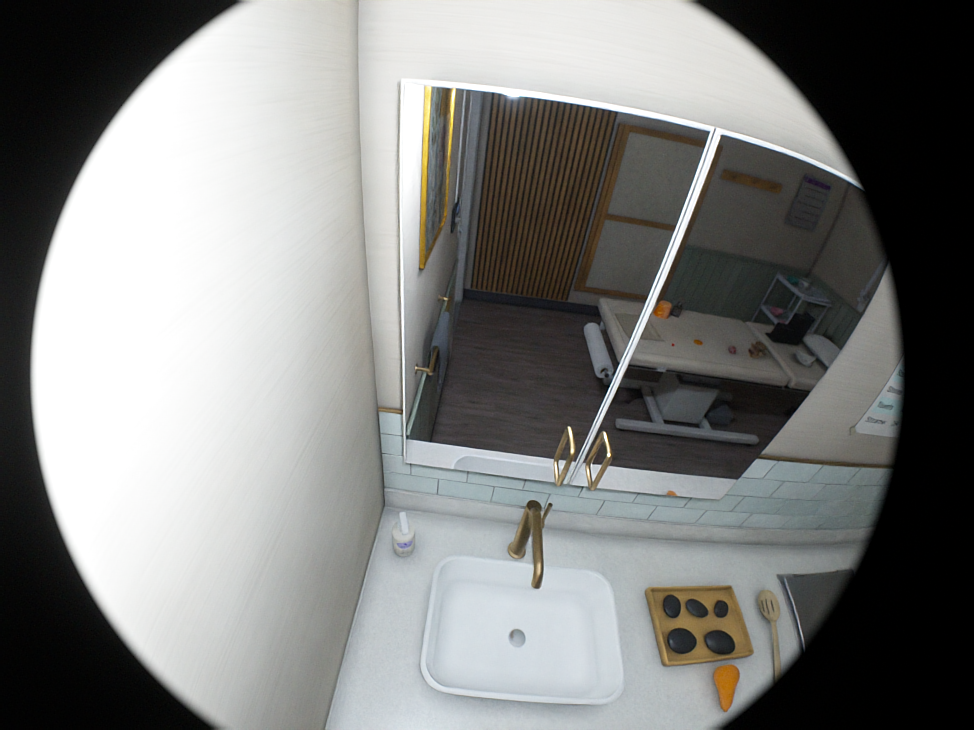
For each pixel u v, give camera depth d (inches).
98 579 7.14
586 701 26.98
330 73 15.59
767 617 35.87
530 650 33.15
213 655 12.12
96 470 7.33
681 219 16.07
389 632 33.79
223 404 12.18
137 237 7.79
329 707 28.03
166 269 8.90
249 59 10.10
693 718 28.70
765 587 39.16
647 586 39.15
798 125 17.42
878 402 28.55
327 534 24.58
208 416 11.44
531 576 36.42
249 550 14.68
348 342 24.18
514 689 30.47
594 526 42.74
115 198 6.91
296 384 17.59
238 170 11.03
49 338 5.83
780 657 32.45
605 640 32.28
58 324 6.03
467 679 30.87
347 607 31.70
